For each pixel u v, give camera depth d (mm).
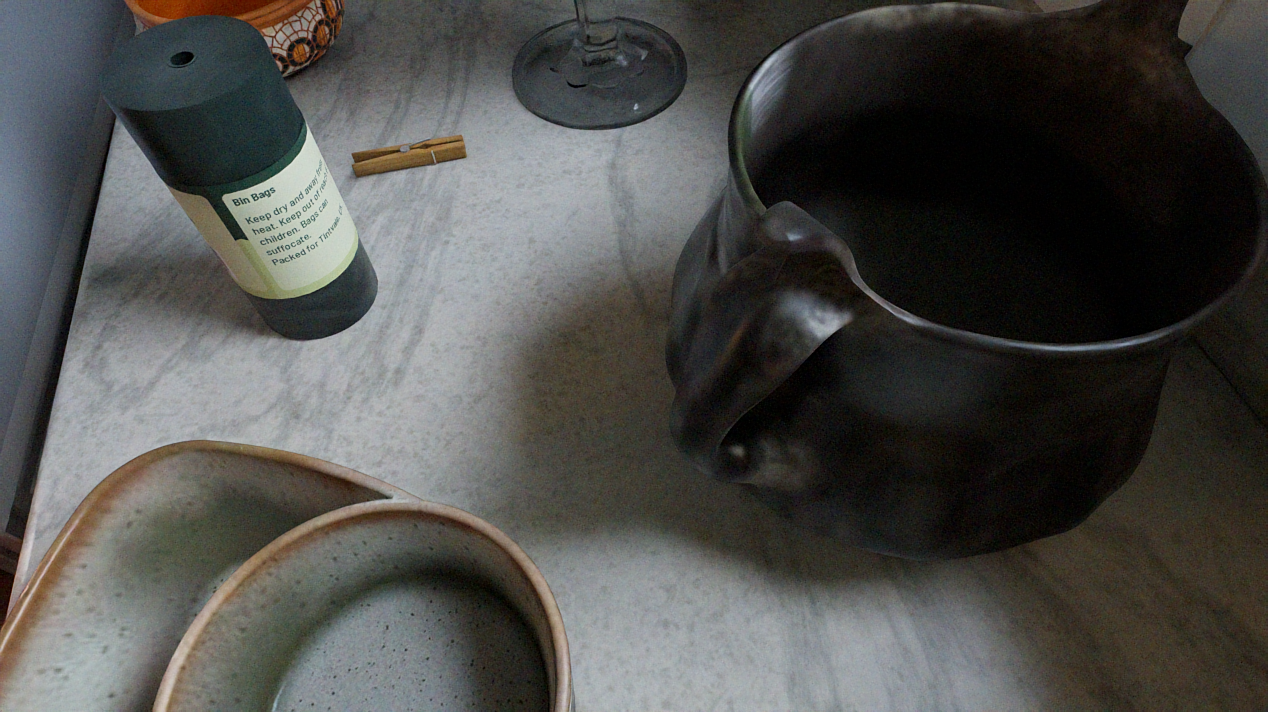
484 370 396
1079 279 360
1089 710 298
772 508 295
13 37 719
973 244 391
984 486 259
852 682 306
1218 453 360
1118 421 255
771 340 214
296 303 383
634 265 435
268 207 333
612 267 434
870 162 386
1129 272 322
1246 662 307
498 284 429
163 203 472
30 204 695
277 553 276
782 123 318
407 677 302
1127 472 283
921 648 313
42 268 693
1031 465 259
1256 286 354
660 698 304
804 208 401
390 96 528
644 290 424
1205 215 264
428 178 480
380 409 384
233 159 309
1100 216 328
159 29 314
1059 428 246
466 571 311
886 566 333
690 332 306
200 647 261
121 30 947
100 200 477
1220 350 380
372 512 283
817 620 320
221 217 330
